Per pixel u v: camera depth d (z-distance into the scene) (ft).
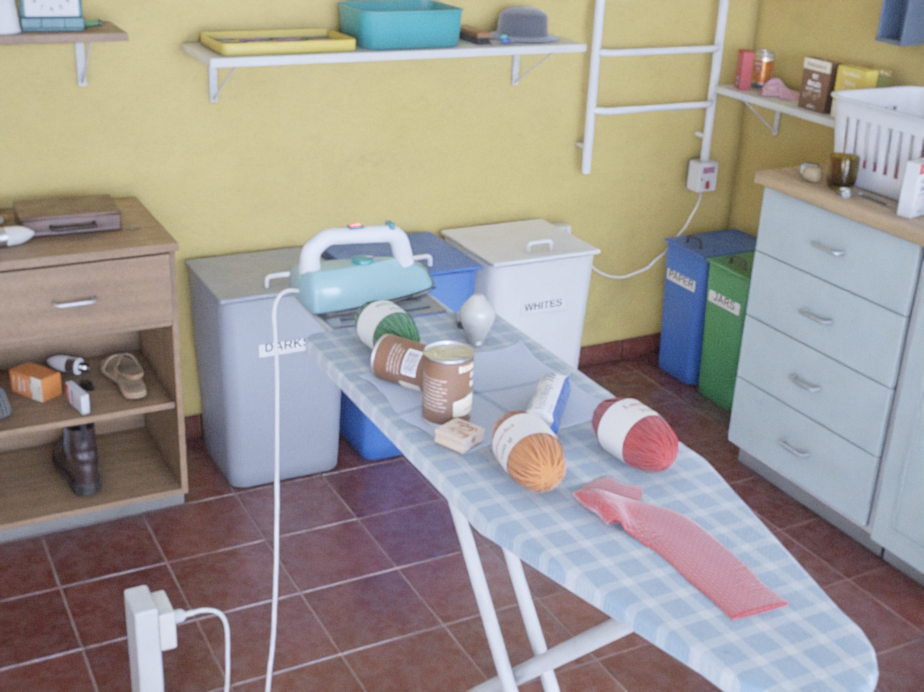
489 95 11.715
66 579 9.278
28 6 8.995
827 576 9.792
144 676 7.390
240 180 10.812
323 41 9.907
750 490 11.068
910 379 9.229
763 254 10.517
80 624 8.763
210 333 10.341
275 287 10.160
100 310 9.165
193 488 10.651
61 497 9.934
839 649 4.204
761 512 10.704
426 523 10.278
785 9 12.536
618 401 5.437
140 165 10.326
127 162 10.263
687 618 4.335
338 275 6.968
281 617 8.949
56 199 9.600
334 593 9.263
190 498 10.489
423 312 7.133
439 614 9.072
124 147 10.203
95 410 9.691
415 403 5.892
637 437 5.213
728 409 12.622
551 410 5.530
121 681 8.197
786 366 10.464
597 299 13.334
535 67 11.846
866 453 9.761
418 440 5.532
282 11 10.421
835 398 9.984
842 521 10.447
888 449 9.622
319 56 9.835
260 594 9.208
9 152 9.772
